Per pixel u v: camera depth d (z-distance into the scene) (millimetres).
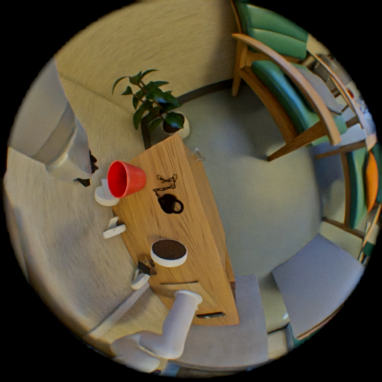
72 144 67
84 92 249
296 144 317
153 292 382
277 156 528
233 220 768
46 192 123
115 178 293
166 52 292
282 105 313
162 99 328
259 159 699
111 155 476
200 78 576
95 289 156
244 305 422
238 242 761
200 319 324
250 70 344
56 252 99
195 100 796
